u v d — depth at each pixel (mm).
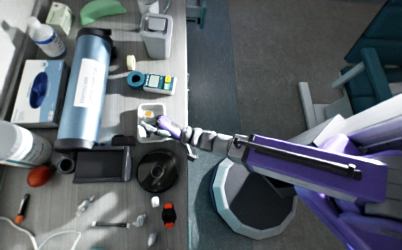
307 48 2177
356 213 516
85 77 665
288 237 1533
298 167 539
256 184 1384
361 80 1390
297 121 1869
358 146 661
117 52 854
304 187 576
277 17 2276
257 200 1350
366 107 1322
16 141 539
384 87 1111
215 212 1464
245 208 1325
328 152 530
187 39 2029
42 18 837
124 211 662
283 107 1901
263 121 1828
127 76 791
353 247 577
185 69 866
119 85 806
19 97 679
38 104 703
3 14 672
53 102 687
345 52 2223
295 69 2065
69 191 662
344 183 484
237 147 630
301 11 2354
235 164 1412
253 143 590
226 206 1317
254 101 1885
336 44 2247
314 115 1854
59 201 650
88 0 926
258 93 1919
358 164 492
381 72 1145
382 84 1117
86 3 919
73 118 615
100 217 648
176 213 678
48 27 747
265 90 1939
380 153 518
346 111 1628
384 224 434
